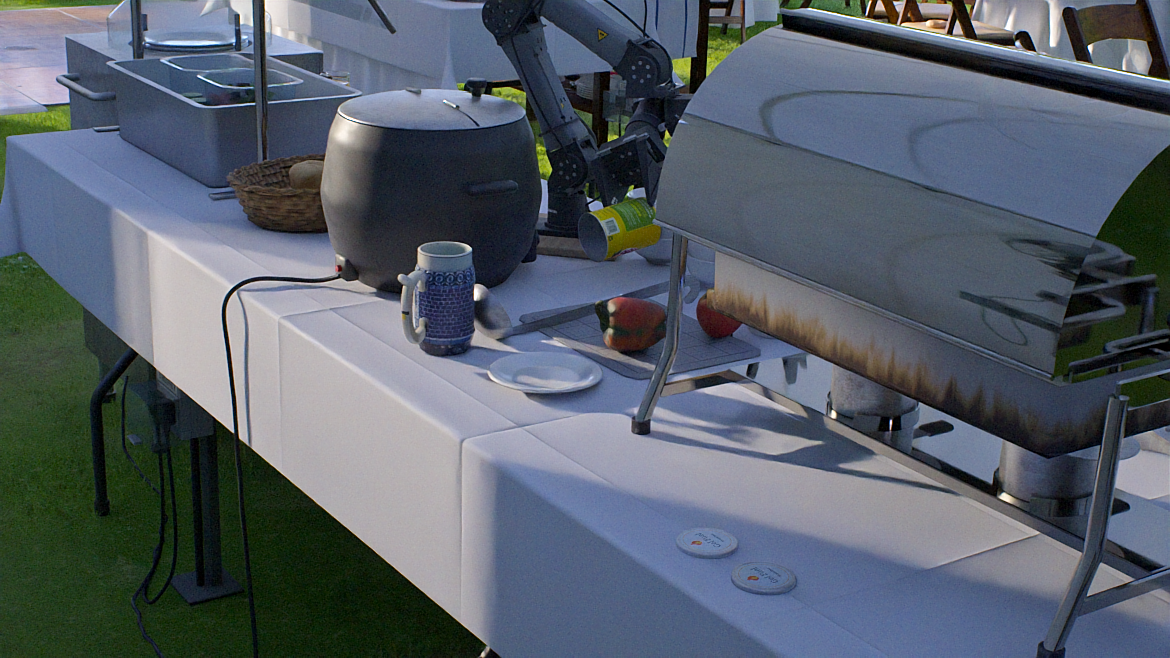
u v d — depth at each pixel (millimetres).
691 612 1645
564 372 2192
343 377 2238
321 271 2606
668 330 2004
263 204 2781
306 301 2464
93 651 3016
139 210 2914
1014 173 1533
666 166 1895
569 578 1829
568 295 2528
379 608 3198
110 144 3383
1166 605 1643
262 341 2454
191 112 3073
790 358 2114
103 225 2990
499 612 1974
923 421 1924
